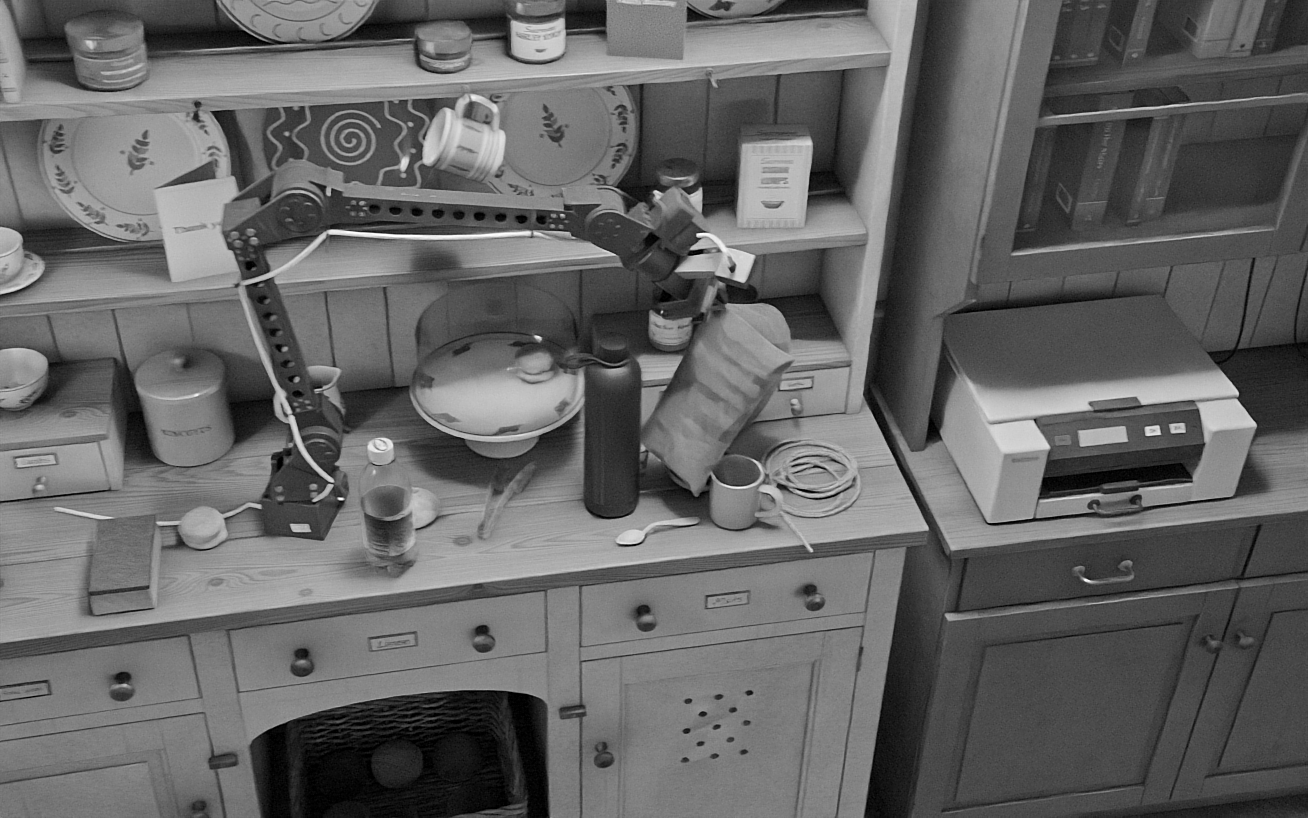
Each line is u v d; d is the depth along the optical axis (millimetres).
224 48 2195
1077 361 2660
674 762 2711
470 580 2328
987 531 2584
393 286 2556
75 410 2434
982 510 2604
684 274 2202
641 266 2192
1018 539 2571
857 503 2477
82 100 2085
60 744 2397
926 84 2488
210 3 2226
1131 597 2701
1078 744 2918
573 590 2408
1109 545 2628
